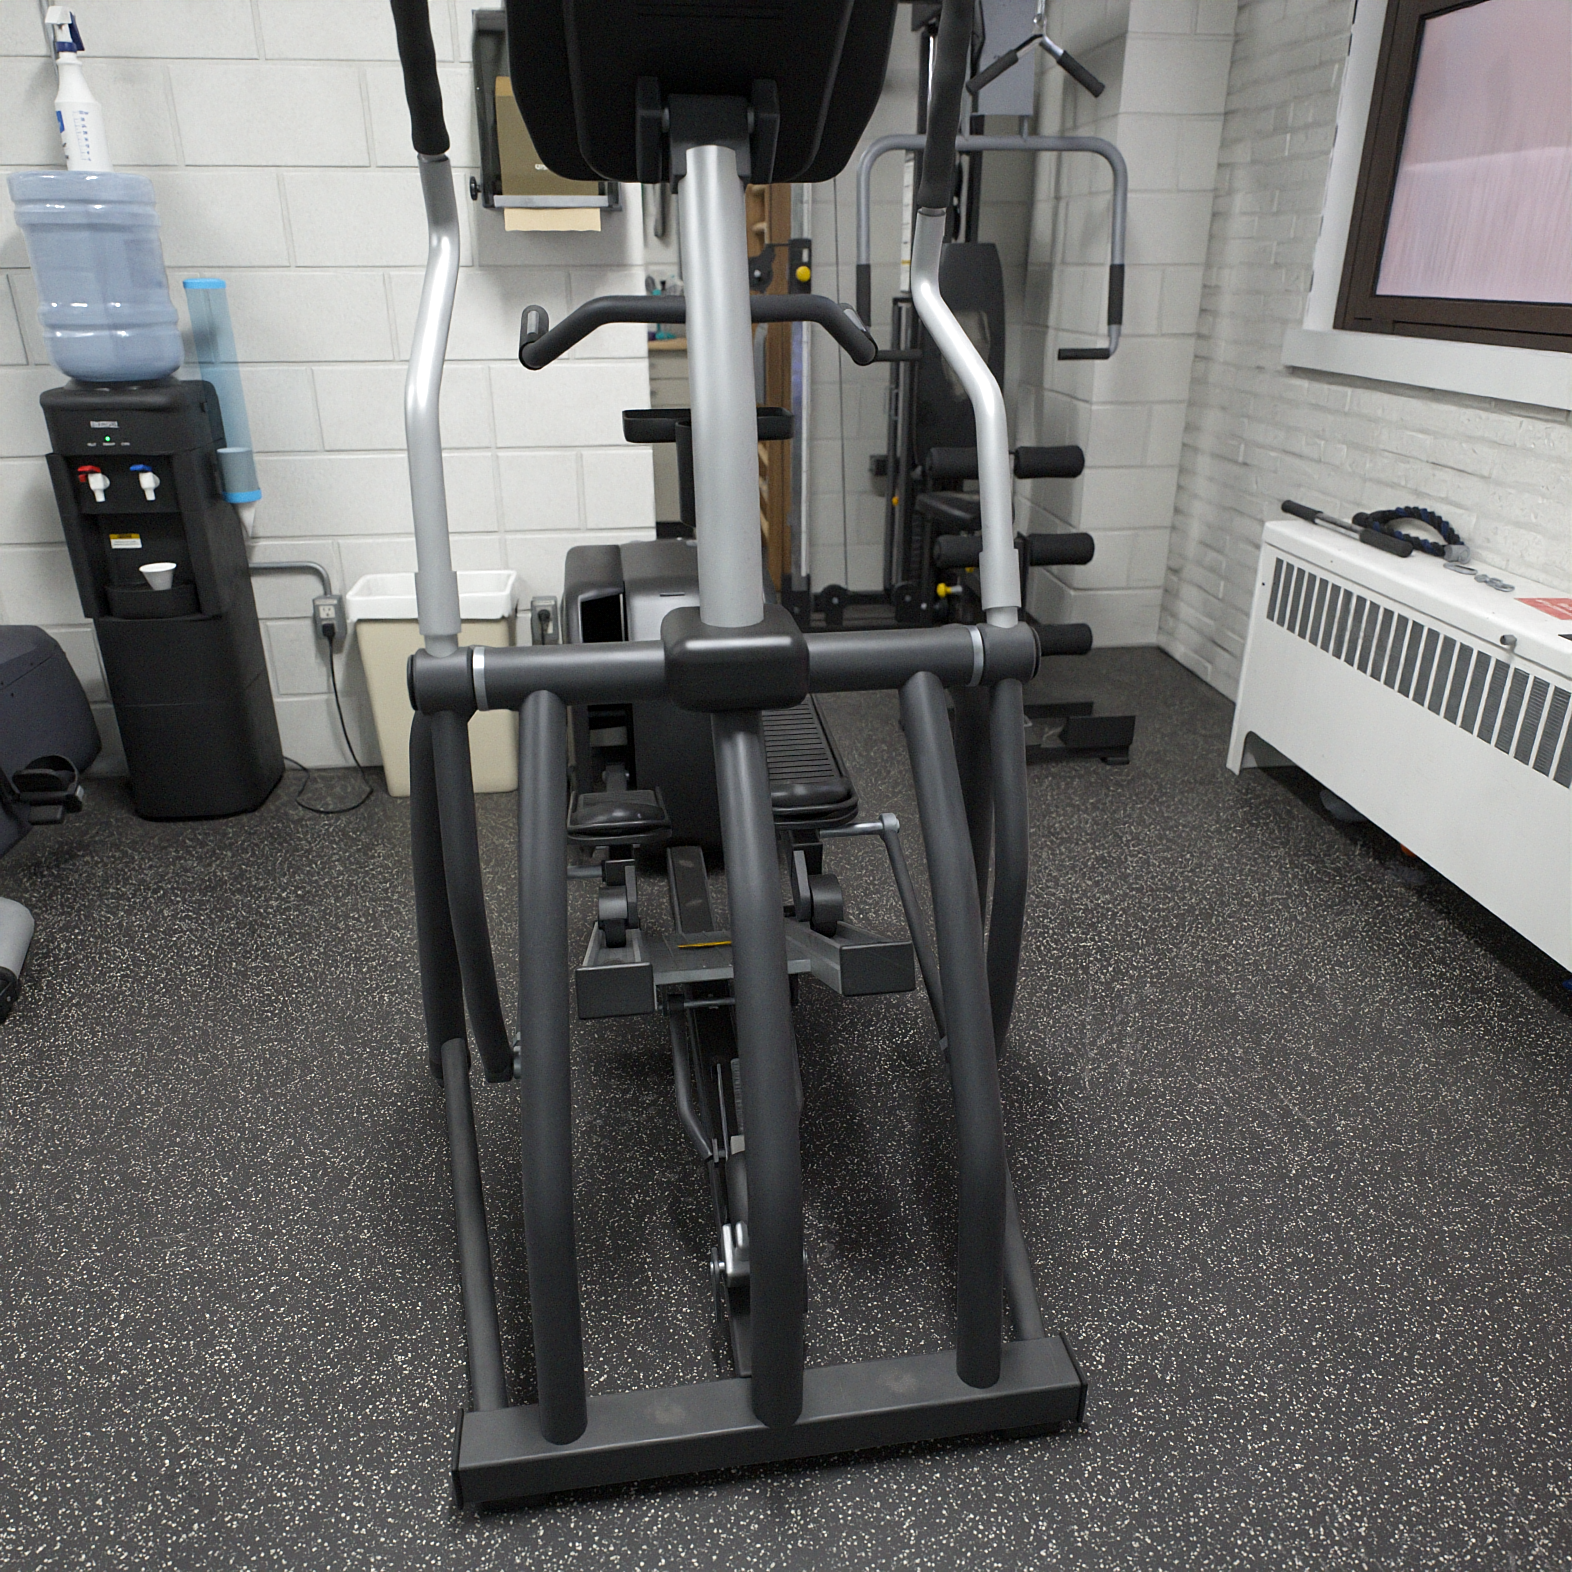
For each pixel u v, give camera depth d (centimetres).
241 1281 158.2
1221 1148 181.8
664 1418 130.2
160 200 262.1
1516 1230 166.3
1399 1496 130.4
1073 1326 151.5
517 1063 151.7
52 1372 145.2
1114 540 401.7
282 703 310.1
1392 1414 139.8
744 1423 129.6
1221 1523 127.7
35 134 254.5
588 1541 126.0
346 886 258.2
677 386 549.9
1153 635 417.2
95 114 241.1
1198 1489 131.3
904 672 130.4
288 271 270.9
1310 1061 201.5
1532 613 216.1
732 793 124.2
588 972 131.7
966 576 364.6
